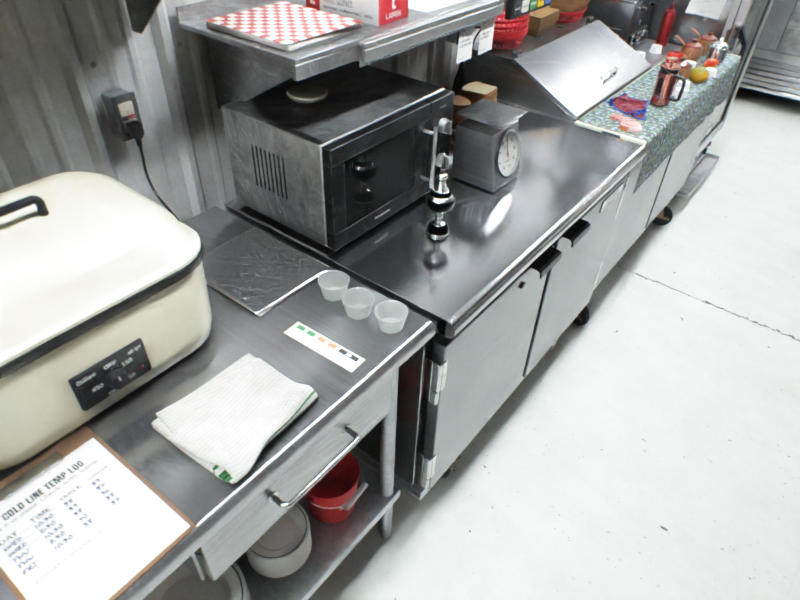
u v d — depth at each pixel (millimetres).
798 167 4040
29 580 839
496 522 1922
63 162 1332
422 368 1458
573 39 2537
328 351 1218
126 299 986
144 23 1274
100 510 926
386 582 1760
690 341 2632
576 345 2587
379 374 1188
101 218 1017
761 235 3342
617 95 2418
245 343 1231
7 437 925
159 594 1378
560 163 1930
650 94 2440
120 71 1352
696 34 2998
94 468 984
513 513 1949
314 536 1593
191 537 906
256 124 1419
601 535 1899
